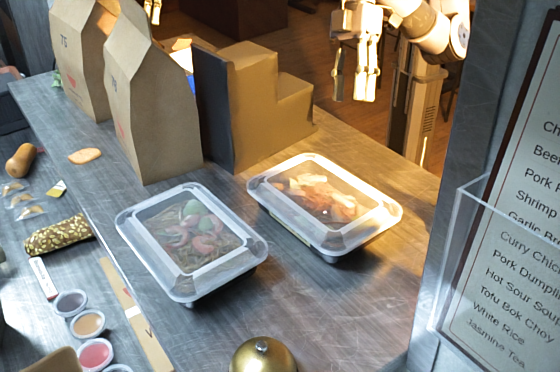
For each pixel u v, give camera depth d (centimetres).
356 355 64.3
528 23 36.9
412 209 86.4
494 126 42.3
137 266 79.4
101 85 114.3
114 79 94.6
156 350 90.3
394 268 75.8
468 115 43.6
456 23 106.2
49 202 130.2
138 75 85.6
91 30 107.9
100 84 114.0
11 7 257.4
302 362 64.0
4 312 101.6
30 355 93.0
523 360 41.7
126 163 103.3
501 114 41.4
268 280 75.4
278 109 97.3
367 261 77.3
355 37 90.0
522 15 37.1
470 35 40.8
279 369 58.4
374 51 90.4
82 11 108.2
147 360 90.7
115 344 93.8
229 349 66.2
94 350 90.1
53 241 112.5
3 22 346.7
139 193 94.8
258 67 89.2
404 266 76.0
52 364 64.2
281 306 71.4
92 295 103.9
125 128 94.4
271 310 70.9
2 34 355.9
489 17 38.9
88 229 115.4
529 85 36.4
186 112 92.6
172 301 73.3
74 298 100.2
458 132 45.2
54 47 122.6
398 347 64.9
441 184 49.1
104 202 93.2
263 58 89.3
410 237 80.9
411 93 166.8
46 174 140.7
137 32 89.1
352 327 67.8
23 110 125.5
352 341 66.0
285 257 79.1
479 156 44.1
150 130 91.6
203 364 64.6
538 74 35.7
